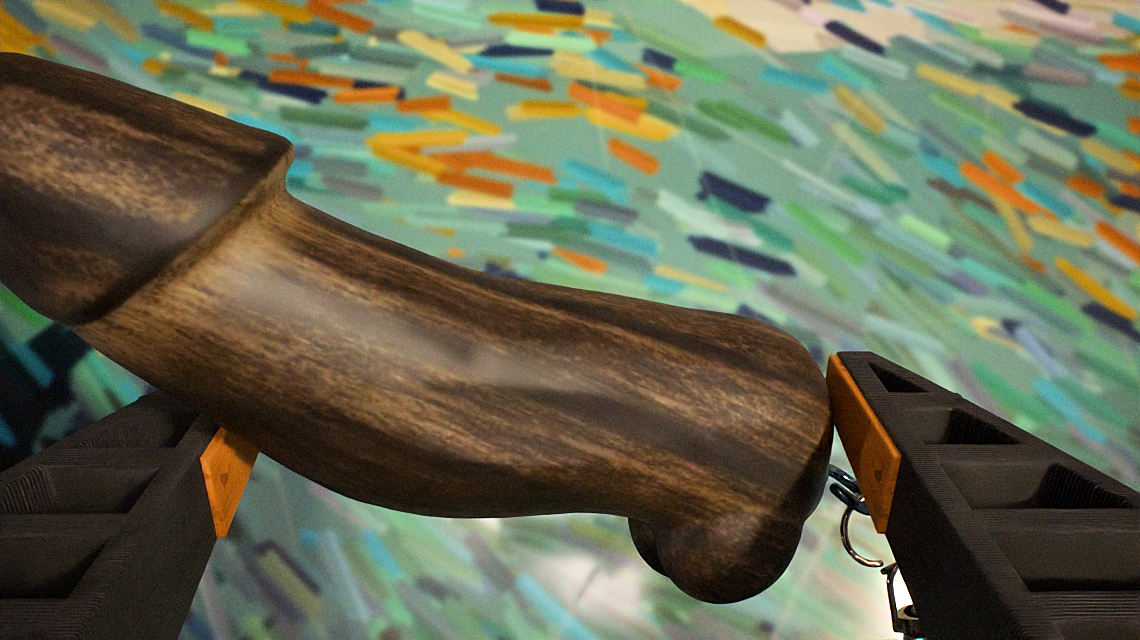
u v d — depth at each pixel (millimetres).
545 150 402
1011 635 78
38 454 100
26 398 379
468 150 403
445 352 95
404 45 416
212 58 415
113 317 86
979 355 377
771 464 111
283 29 418
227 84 412
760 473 111
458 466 97
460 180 399
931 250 388
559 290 109
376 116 407
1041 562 91
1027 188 394
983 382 374
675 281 387
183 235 83
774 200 395
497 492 101
